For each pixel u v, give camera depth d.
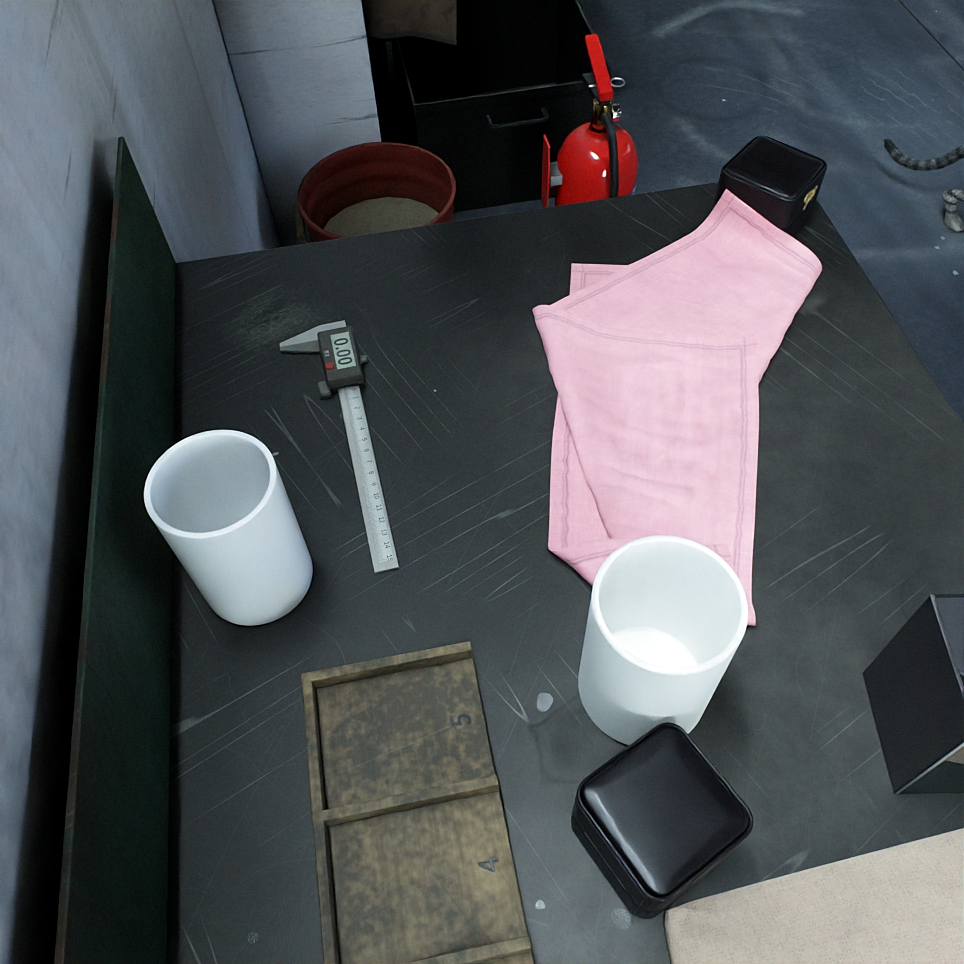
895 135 2.113
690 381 0.639
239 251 1.271
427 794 0.460
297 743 0.498
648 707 0.437
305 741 0.498
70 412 0.502
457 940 0.431
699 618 0.481
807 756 0.485
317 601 0.549
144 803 0.444
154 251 0.667
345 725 0.495
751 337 0.655
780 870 0.453
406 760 0.483
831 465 0.597
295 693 0.515
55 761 0.406
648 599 0.494
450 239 0.741
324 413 0.636
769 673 0.514
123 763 0.425
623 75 2.294
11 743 0.369
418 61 2.163
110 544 0.461
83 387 0.530
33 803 0.379
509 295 0.700
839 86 2.237
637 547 0.441
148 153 0.809
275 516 0.476
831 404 0.627
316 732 0.482
